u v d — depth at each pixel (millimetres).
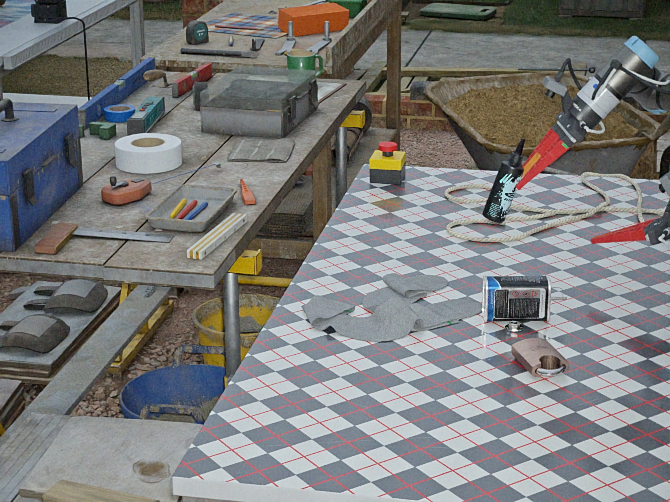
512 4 9194
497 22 8730
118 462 2673
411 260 2705
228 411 2137
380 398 2174
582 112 2489
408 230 2857
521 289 2405
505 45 8173
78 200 3234
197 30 4610
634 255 2723
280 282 4269
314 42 4644
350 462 1993
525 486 1930
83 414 3988
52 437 2808
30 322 4173
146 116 3713
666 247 2761
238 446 2037
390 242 2795
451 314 2458
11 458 2731
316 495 1926
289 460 1999
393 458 2003
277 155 3496
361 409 2141
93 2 5554
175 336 4483
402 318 2406
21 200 2956
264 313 4144
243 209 3171
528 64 7749
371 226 2880
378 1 4995
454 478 1951
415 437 2059
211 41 4665
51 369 4061
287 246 4624
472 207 2983
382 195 3058
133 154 3399
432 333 2395
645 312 2471
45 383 4077
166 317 4599
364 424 2097
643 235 2509
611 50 8044
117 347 3784
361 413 2129
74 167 3212
